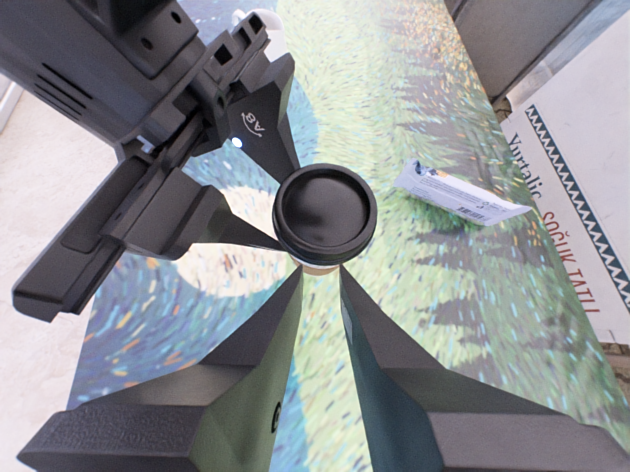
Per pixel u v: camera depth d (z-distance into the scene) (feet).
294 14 1.462
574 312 0.986
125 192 0.273
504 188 1.186
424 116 1.295
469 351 0.863
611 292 1.762
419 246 0.993
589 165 1.876
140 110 0.237
